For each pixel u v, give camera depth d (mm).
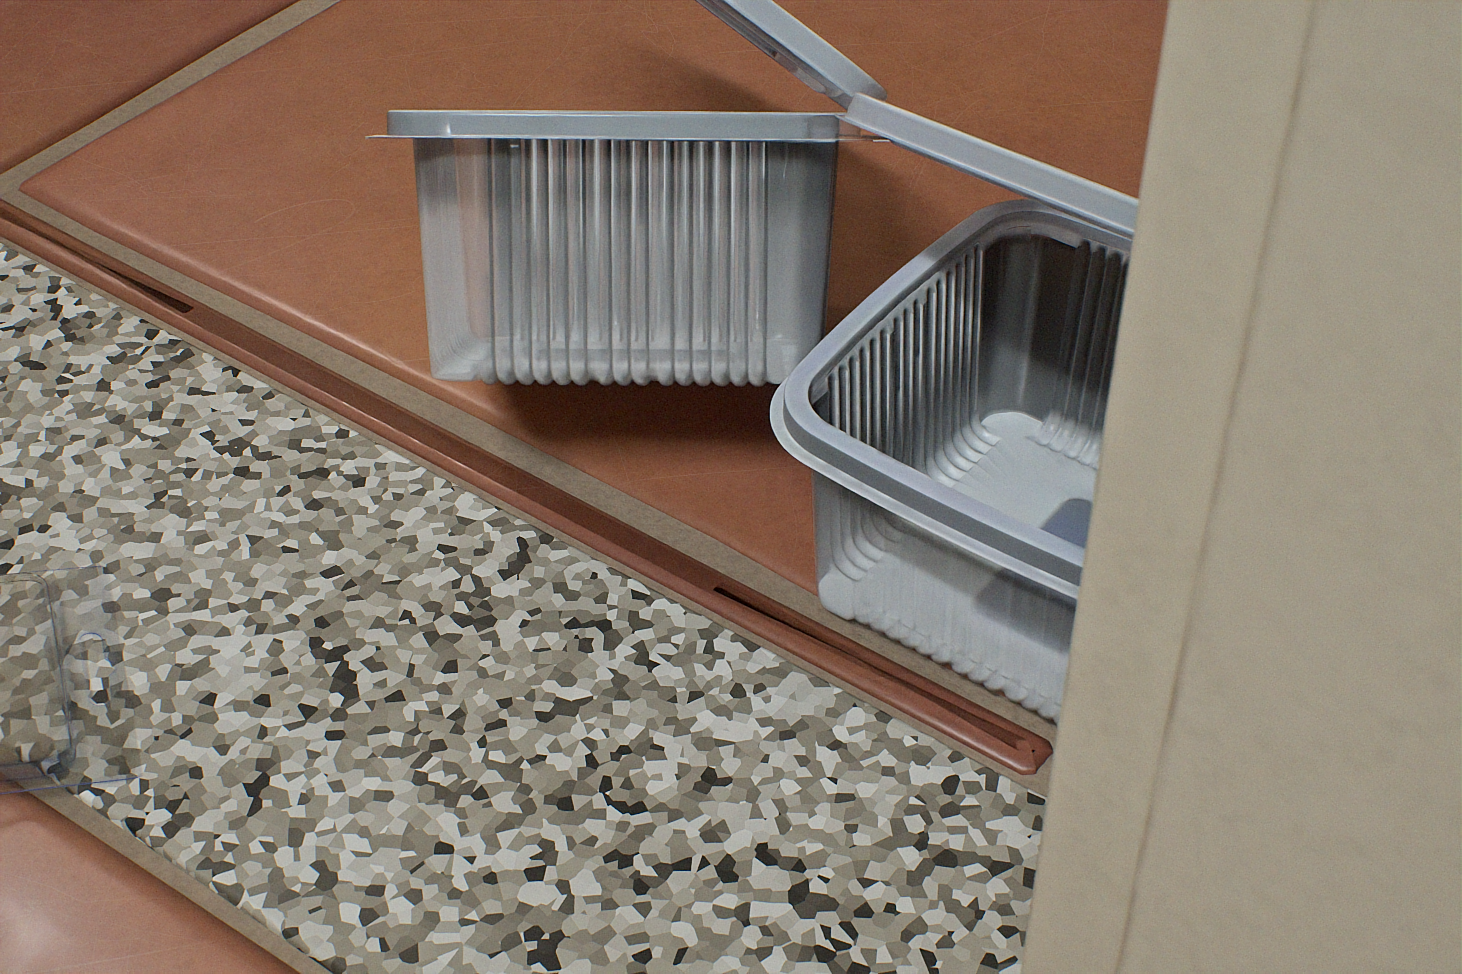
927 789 539
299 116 769
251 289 694
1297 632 238
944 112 772
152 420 644
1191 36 218
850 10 825
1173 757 262
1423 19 189
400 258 706
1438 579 222
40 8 825
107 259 706
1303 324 215
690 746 550
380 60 798
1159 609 266
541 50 803
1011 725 557
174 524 611
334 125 765
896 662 576
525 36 810
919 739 552
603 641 577
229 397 652
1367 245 206
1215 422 244
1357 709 239
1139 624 269
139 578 594
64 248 710
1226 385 240
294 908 512
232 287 696
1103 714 283
